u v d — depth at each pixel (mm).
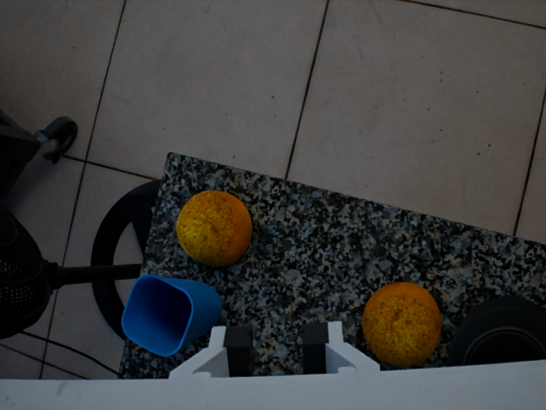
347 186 1703
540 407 207
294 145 1743
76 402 224
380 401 217
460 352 591
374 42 1699
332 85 1723
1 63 1997
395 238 718
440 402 214
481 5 1632
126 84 1877
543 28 1590
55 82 1940
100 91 1898
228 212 736
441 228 705
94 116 1900
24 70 1972
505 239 688
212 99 1807
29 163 1952
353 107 1707
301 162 1736
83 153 1904
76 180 1906
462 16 1644
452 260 701
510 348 572
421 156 1658
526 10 1602
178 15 1845
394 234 718
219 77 1805
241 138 1781
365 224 727
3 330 888
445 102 1647
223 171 771
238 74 1791
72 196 1908
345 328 728
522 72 1600
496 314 586
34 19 1972
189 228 741
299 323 741
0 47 2001
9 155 1692
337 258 733
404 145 1670
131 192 1836
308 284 740
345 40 1719
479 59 1629
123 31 1888
